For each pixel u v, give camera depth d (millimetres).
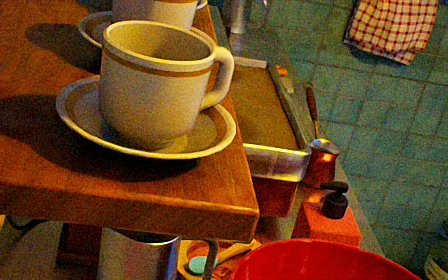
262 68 1502
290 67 1970
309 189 1364
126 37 390
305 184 1379
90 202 345
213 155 401
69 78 453
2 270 972
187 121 374
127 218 352
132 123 364
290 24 2295
